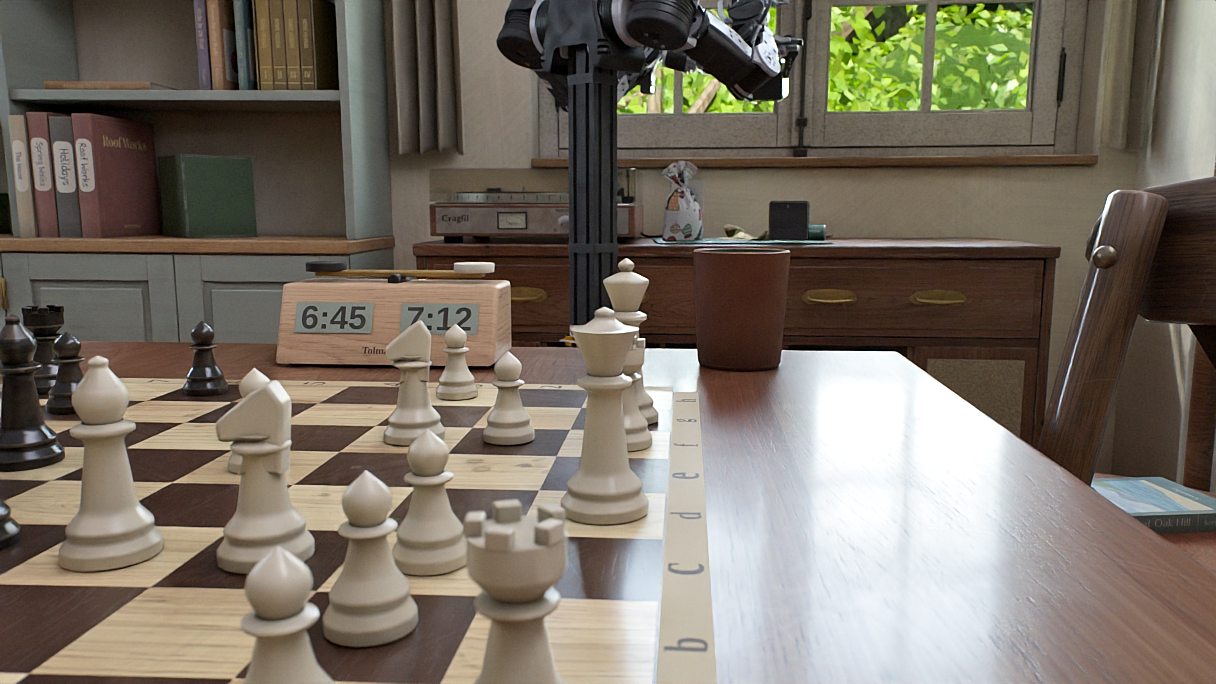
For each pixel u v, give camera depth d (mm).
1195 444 1352
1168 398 2072
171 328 2116
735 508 383
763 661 256
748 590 302
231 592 301
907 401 590
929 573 317
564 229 1911
